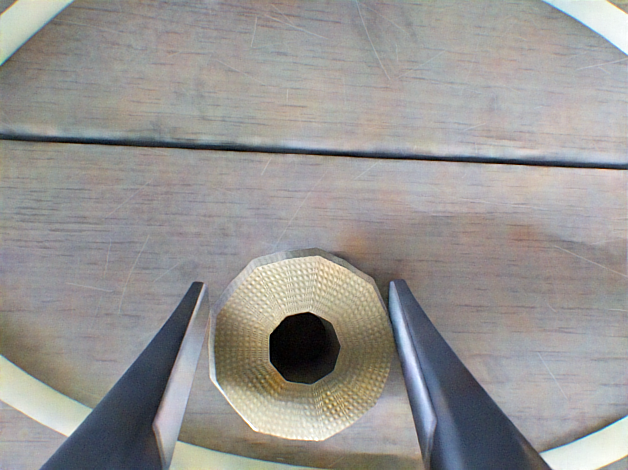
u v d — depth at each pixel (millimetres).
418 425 120
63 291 185
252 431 183
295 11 203
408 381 131
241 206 193
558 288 197
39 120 191
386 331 146
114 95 194
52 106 192
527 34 209
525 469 94
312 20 203
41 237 186
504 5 209
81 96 193
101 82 194
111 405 110
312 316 190
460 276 195
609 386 194
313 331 189
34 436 178
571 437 191
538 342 194
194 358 140
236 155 195
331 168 197
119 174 191
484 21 208
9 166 189
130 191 191
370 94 201
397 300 150
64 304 184
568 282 198
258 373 140
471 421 105
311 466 183
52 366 181
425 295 193
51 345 182
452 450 99
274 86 199
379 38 204
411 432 187
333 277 146
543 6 211
